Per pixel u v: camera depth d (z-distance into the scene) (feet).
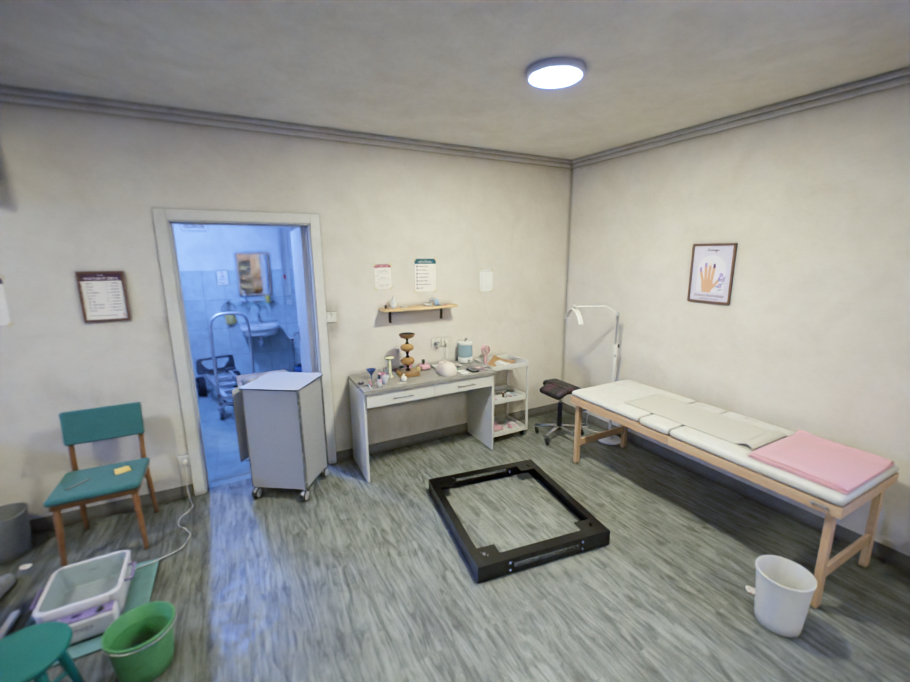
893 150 7.511
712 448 8.319
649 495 10.453
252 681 5.959
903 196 7.459
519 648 6.432
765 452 7.878
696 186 10.698
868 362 8.104
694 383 11.285
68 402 9.063
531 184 13.755
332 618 6.981
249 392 9.895
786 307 9.219
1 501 8.819
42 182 8.282
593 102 8.742
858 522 8.489
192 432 10.263
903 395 7.719
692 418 9.681
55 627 5.485
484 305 13.699
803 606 6.420
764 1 5.242
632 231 12.525
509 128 10.535
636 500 10.246
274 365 20.641
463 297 13.273
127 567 7.498
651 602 7.262
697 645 6.464
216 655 6.349
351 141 10.823
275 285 20.037
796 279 9.002
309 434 10.395
